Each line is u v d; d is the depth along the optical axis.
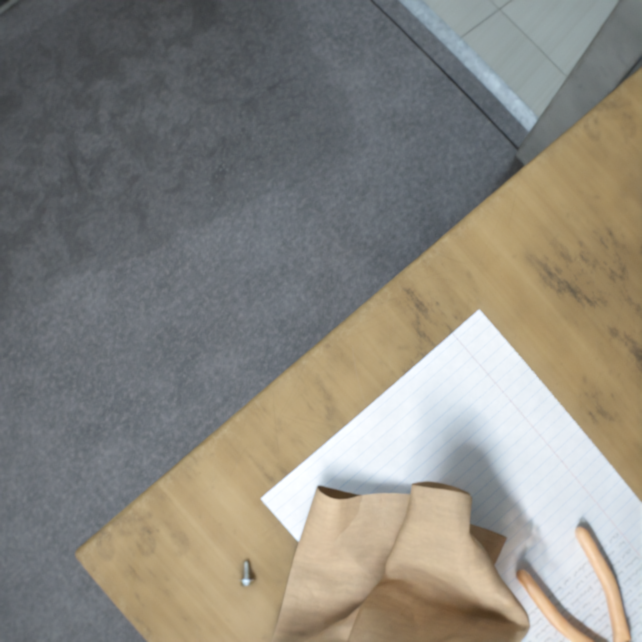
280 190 1.382
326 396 0.447
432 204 1.379
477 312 0.451
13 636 1.299
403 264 1.368
